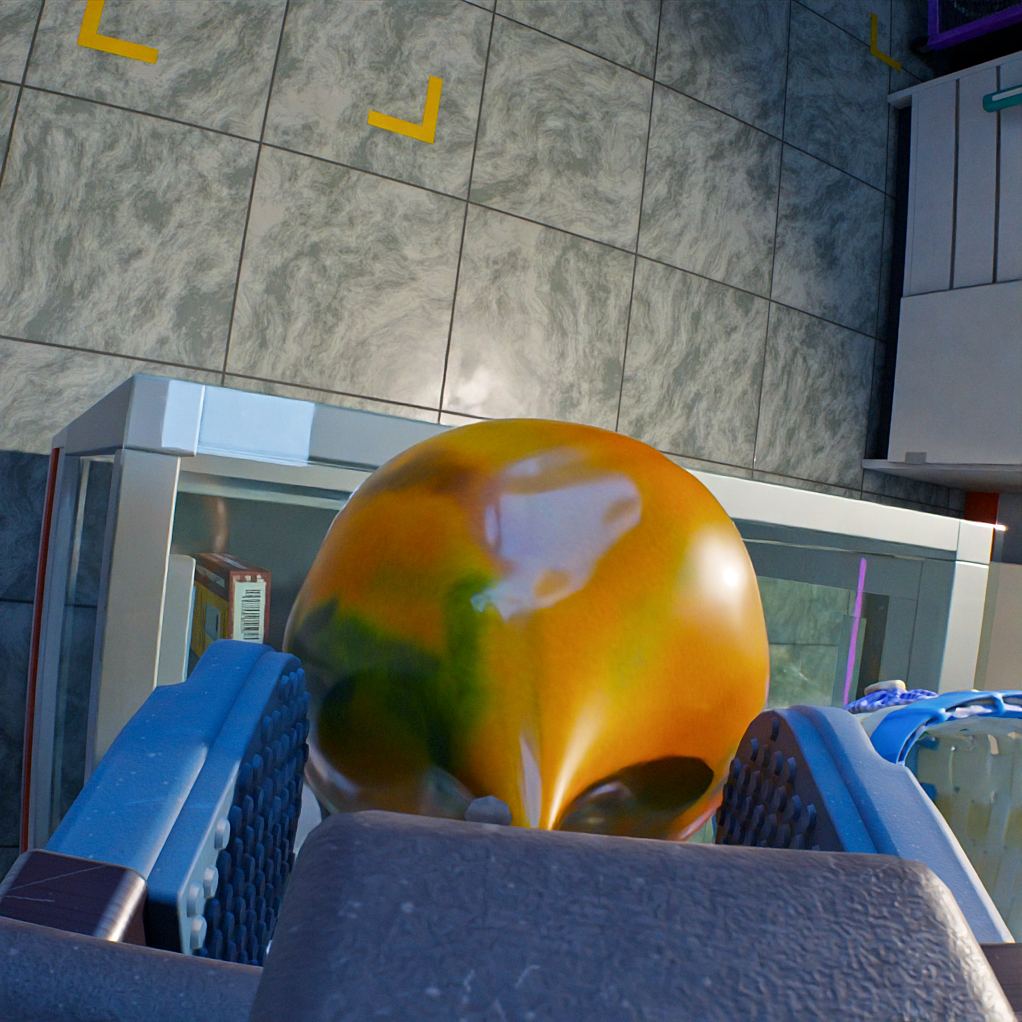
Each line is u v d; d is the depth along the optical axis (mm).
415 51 1320
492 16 1381
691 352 1619
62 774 677
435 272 1360
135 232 1139
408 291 1340
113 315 1133
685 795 120
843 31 1801
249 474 527
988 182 1643
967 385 1640
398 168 1320
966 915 74
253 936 97
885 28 1874
